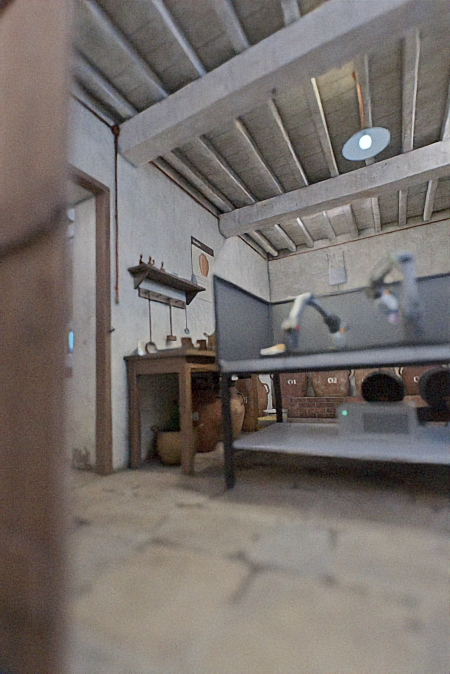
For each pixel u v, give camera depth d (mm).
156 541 1269
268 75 2030
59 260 722
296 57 1929
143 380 2626
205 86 2226
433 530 1240
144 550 1199
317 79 2430
